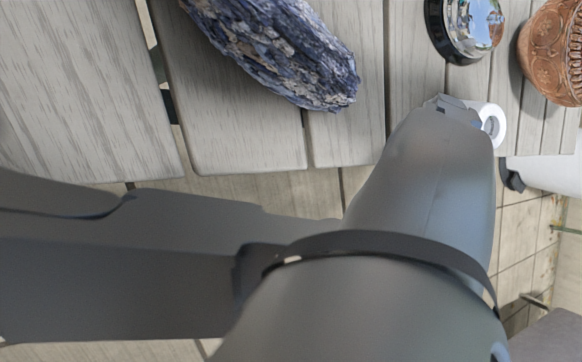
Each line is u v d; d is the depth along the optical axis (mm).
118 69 121
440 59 280
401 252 53
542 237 2154
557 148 542
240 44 141
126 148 131
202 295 55
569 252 2438
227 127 163
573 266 2458
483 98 348
